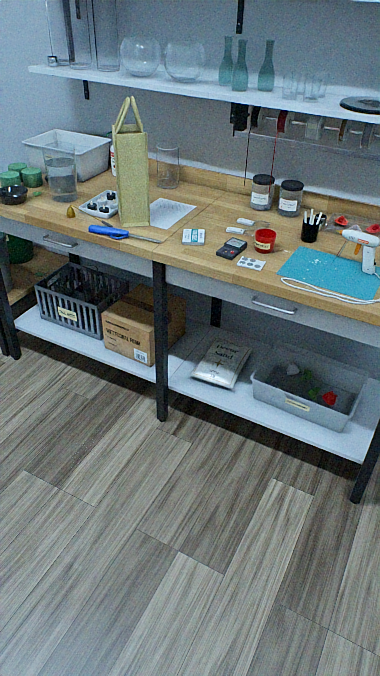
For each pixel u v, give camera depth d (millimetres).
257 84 1783
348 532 1814
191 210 1913
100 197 1969
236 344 2266
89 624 1545
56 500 1888
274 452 2096
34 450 2073
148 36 1890
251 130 1901
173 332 2285
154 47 1903
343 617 1580
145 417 2234
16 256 2657
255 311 2369
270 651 1498
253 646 1508
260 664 1470
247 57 1764
